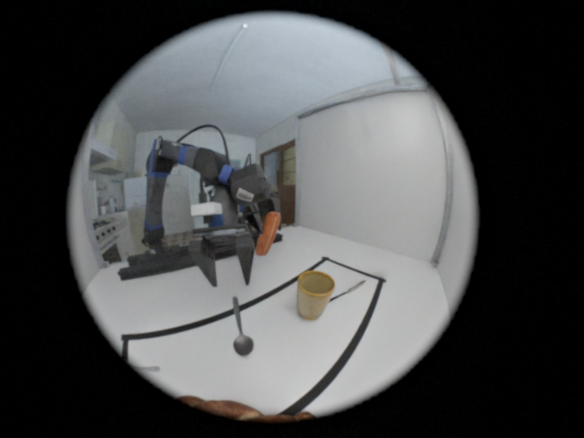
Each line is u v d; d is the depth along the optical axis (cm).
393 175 44.2
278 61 83.6
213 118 214.5
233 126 267.2
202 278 37.3
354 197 64.1
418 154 30.9
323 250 58.9
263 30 35.9
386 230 51.0
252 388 8.3
